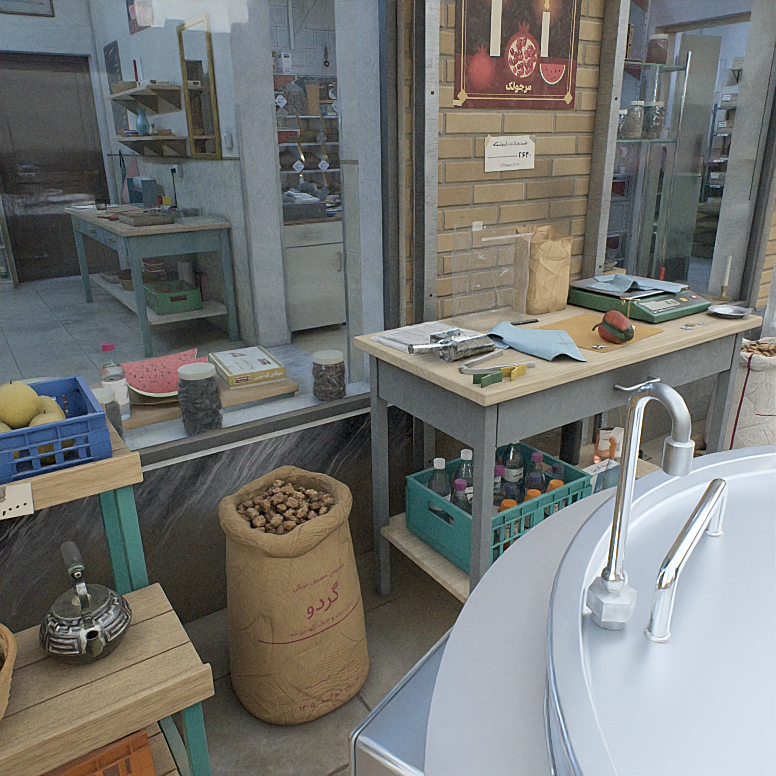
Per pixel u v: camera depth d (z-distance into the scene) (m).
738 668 0.290
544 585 0.389
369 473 2.092
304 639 1.448
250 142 3.934
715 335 1.738
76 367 4.053
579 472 1.828
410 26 1.736
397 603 1.937
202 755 1.128
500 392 1.339
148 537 1.730
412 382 1.595
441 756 0.285
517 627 0.356
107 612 1.106
